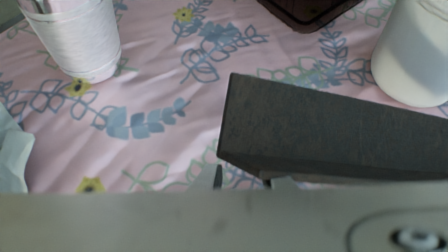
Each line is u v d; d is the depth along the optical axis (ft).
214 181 0.468
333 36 1.203
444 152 0.778
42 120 1.016
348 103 0.639
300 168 0.500
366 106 0.659
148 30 1.212
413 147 0.729
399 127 0.703
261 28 1.221
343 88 1.086
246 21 1.239
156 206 0.175
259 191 0.189
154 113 1.032
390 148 0.699
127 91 1.074
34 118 1.020
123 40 1.186
